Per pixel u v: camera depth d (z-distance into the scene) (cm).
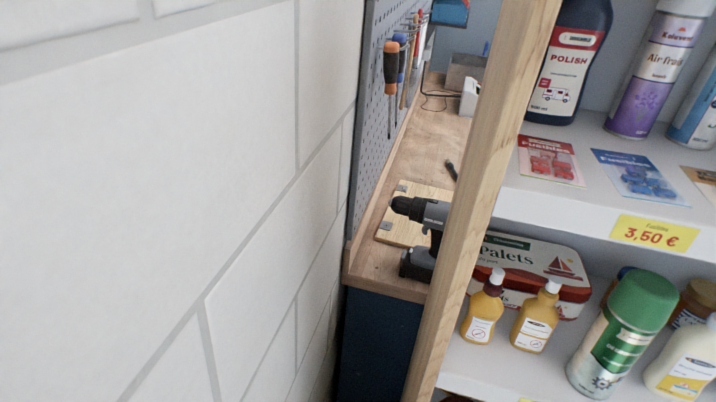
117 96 21.6
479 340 62.8
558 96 54.6
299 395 85.1
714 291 65.1
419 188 136.5
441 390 90.3
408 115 180.8
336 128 69.1
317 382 103.2
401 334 109.0
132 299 26.1
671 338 56.1
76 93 19.2
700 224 38.0
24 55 16.6
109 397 25.9
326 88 58.2
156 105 24.6
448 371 58.7
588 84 62.4
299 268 64.2
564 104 55.0
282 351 64.4
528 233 78.5
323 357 105.1
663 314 47.6
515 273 68.0
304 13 44.5
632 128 54.3
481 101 61.0
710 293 64.7
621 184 44.1
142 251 26.1
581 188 42.8
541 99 55.2
